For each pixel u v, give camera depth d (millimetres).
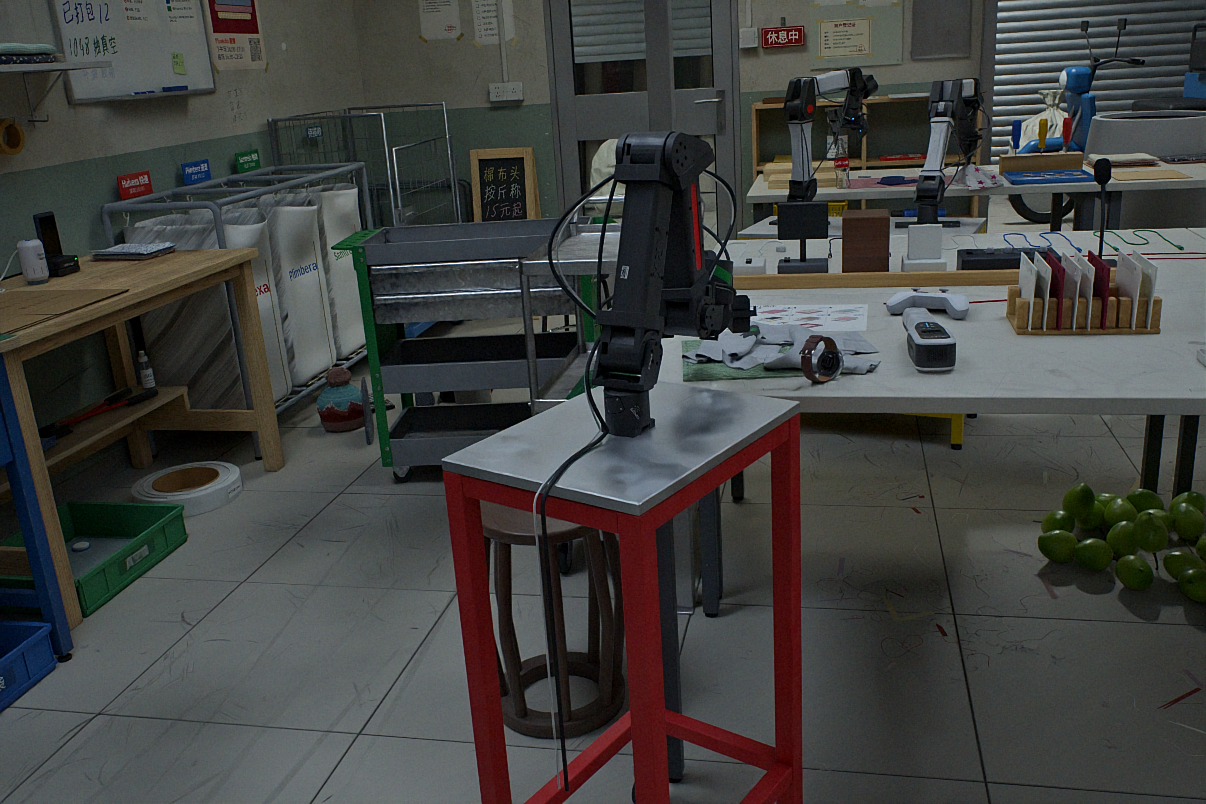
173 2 4006
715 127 5313
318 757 2123
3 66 2924
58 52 3437
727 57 5198
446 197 5710
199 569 2971
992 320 2018
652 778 1334
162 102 3965
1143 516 2625
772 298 2303
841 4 5013
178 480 3547
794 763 1686
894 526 2952
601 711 2151
